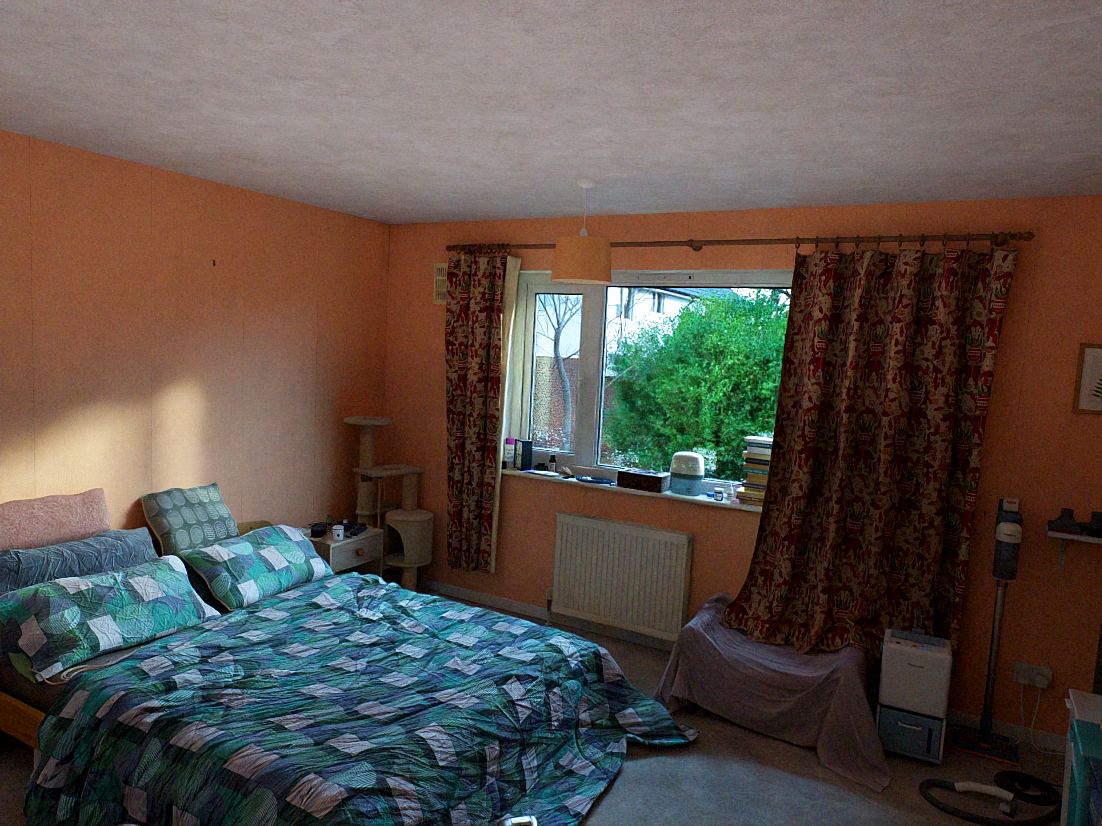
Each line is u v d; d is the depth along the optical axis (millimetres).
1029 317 3307
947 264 3295
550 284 4633
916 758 3217
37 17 1877
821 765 3123
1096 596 3249
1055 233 3242
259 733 2357
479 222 4683
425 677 2796
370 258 4905
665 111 2357
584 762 2977
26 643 2835
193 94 2434
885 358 3499
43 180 3172
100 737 2433
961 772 3125
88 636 2893
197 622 3251
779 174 3095
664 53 1898
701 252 4007
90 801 2334
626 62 1971
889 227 3557
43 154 3163
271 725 2413
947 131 2411
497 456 4589
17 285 3123
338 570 4358
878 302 3550
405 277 4995
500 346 4478
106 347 3467
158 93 2443
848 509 3592
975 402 3361
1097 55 1775
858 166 2902
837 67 1930
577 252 3319
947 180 3049
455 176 3452
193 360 3860
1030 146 2526
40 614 2894
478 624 3369
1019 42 1727
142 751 2351
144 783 2295
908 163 2821
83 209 3323
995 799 2942
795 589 3669
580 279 3589
